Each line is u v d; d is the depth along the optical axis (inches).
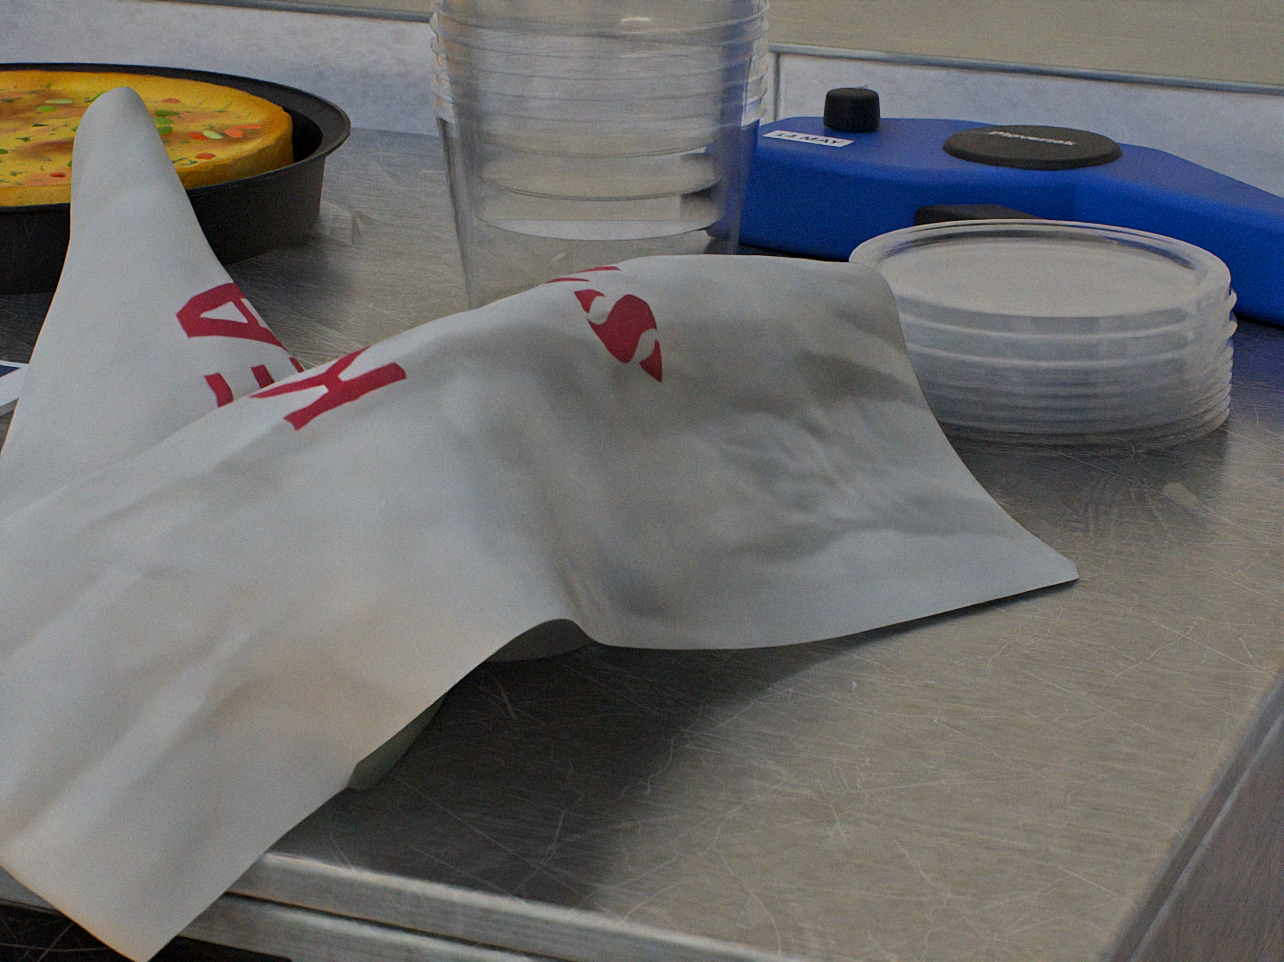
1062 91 51.04
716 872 27.08
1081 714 30.51
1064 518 36.04
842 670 31.54
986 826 28.03
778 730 30.07
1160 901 27.30
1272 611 33.25
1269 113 49.85
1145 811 28.37
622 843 27.62
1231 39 53.29
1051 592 33.73
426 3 55.84
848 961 25.53
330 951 27.37
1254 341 43.20
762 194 47.40
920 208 45.64
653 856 27.37
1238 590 33.84
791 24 54.20
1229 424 39.55
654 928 26.09
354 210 49.94
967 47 52.32
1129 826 28.06
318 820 28.01
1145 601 33.50
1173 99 50.38
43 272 44.88
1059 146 46.84
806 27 53.94
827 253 47.03
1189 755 29.59
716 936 25.94
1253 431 39.28
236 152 48.32
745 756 29.47
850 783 28.90
